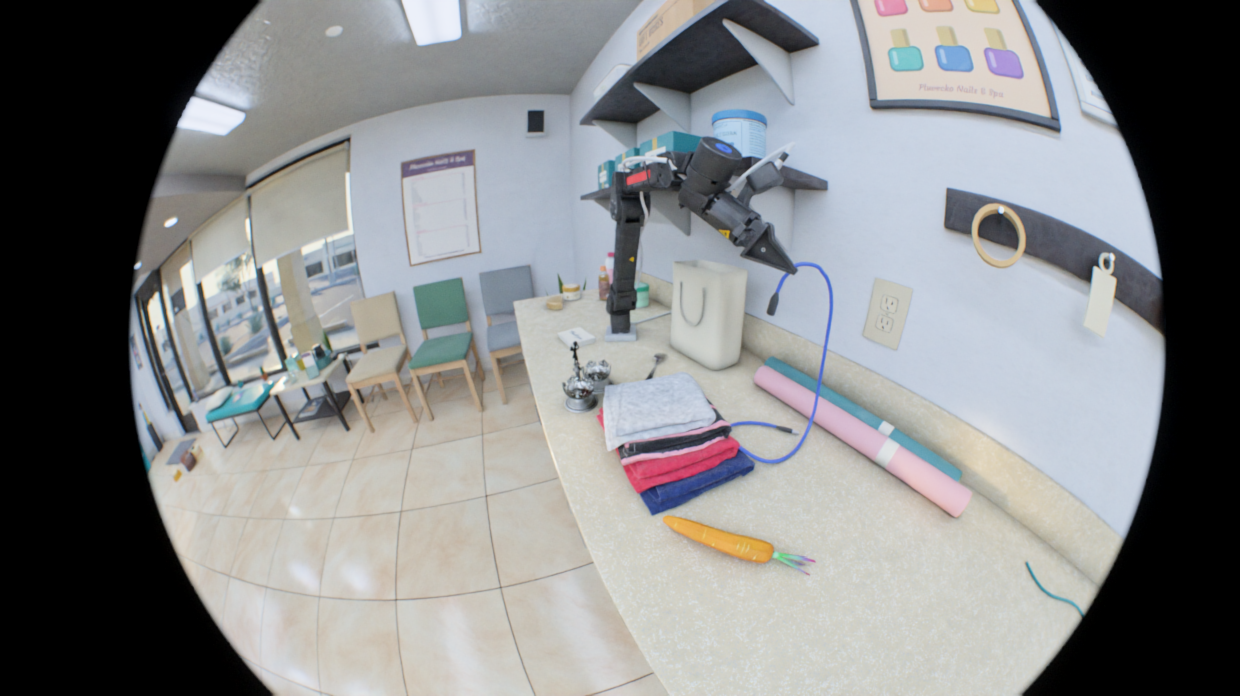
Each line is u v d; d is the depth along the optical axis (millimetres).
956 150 219
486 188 1893
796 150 509
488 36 812
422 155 1522
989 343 252
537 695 413
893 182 350
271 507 563
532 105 1758
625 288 777
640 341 850
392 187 1497
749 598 224
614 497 369
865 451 386
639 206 638
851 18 233
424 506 1090
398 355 1653
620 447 417
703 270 634
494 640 583
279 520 540
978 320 267
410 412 1646
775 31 327
